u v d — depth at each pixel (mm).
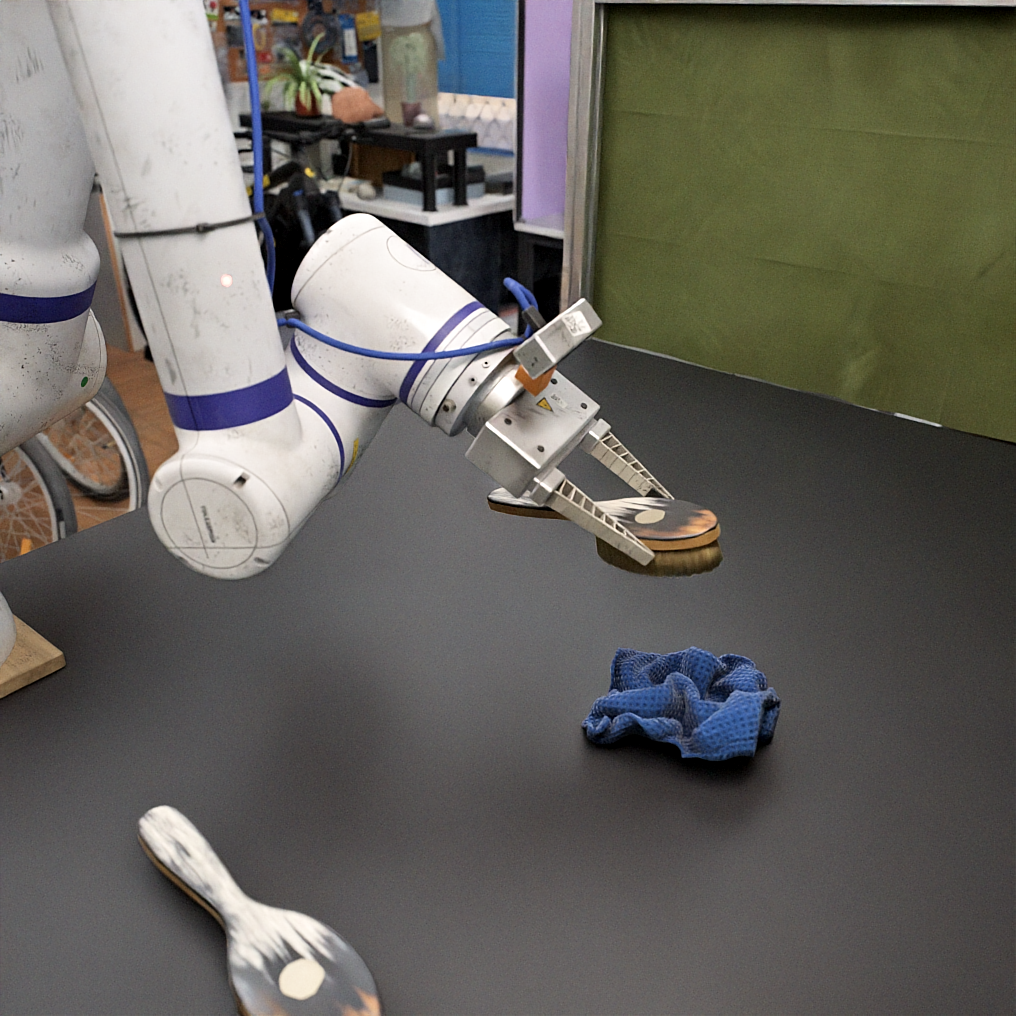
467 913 594
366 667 814
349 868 624
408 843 644
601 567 964
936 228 1221
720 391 1412
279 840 645
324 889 609
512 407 703
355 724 749
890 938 582
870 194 1256
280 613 885
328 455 701
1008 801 684
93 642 841
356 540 1007
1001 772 710
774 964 565
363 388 731
